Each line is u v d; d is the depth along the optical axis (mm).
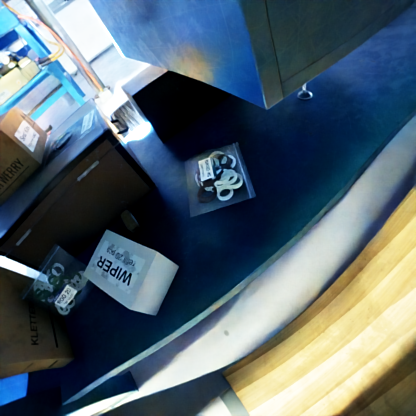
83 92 2272
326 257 587
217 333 589
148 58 420
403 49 534
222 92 665
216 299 386
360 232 578
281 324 541
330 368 268
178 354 589
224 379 311
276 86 210
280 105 584
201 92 628
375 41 602
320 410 246
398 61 517
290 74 208
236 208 468
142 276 365
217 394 251
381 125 433
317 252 605
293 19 166
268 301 588
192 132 652
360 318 288
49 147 531
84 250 569
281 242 397
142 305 366
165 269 408
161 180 592
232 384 306
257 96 220
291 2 154
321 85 574
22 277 440
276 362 303
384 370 244
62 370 402
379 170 642
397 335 257
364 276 317
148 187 569
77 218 502
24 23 1374
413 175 583
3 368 293
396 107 441
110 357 386
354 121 468
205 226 473
